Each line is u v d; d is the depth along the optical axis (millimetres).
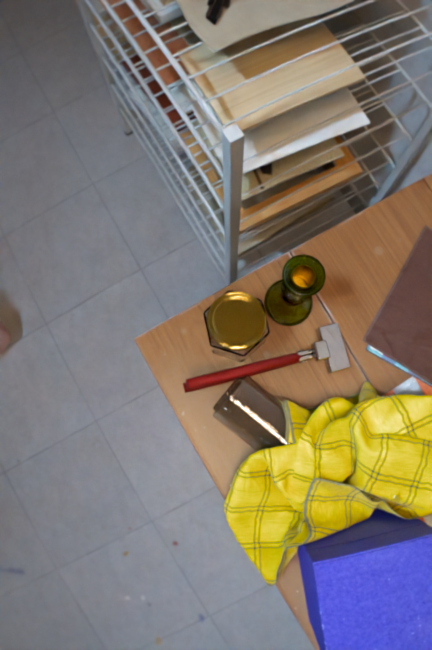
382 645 443
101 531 1384
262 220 1067
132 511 1391
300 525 564
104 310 1486
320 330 634
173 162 1555
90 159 1566
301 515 608
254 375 647
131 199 1539
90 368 1460
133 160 1560
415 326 646
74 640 1331
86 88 1612
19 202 1552
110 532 1383
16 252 1525
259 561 594
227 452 632
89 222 1532
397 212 676
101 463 1415
